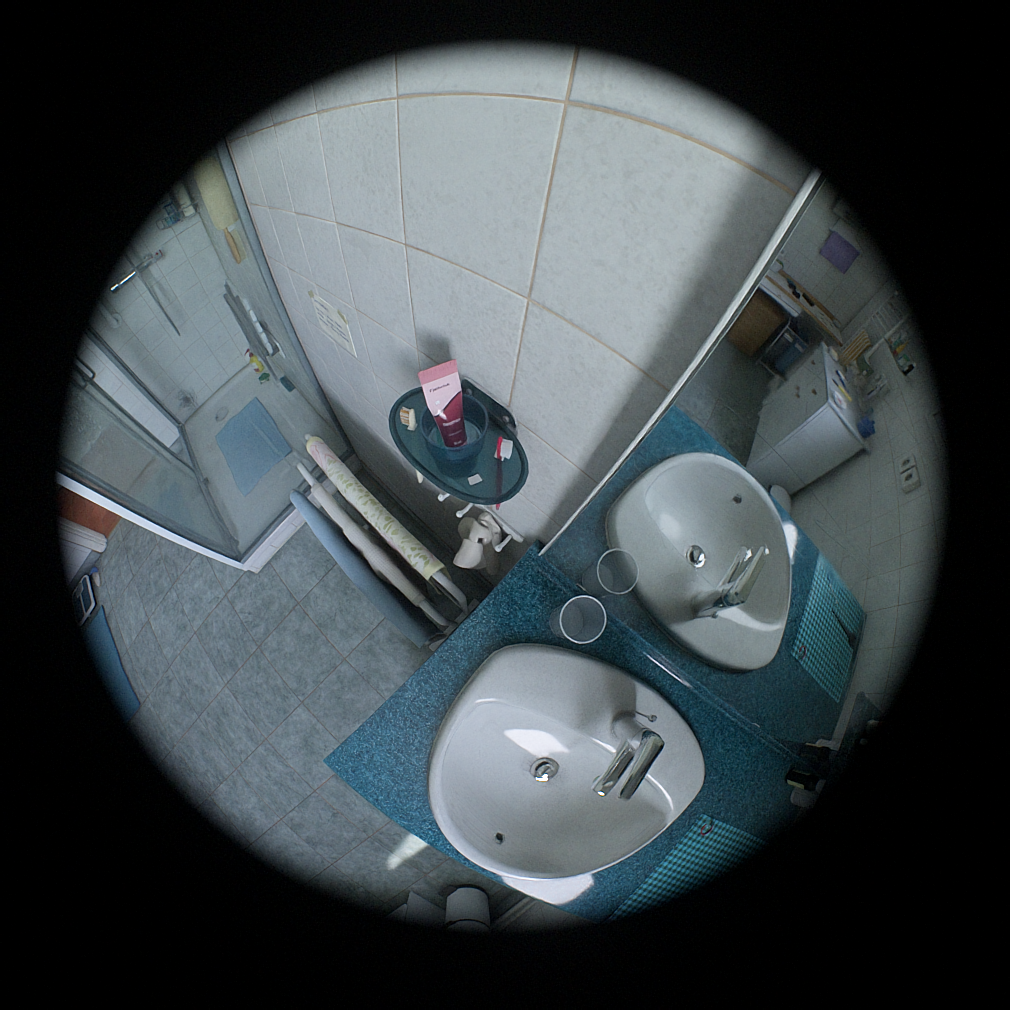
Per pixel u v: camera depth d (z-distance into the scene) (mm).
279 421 1500
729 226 97
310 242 357
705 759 443
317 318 568
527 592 579
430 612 678
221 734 887
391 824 863
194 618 1107
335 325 522
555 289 202
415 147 155
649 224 125
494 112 109
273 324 951
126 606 1005
